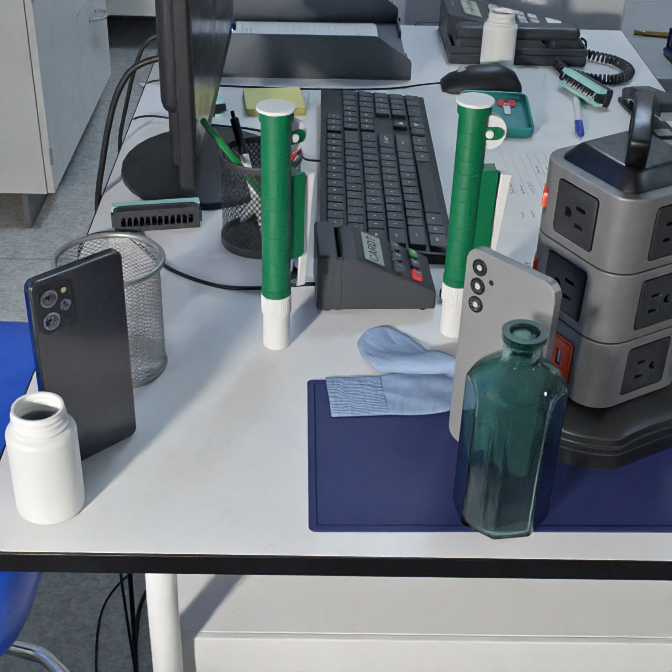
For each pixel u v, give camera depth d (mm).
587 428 829
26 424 733
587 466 839
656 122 1429
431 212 1167
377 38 1518
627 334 797
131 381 835
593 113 1465
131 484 813
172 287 1054
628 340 803
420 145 1317
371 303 1019
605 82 1554
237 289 1050
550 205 801
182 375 932
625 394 832
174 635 898
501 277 768
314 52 1526
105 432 837
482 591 988
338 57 1531
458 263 950
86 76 3210
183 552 755
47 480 751
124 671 1689
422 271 1040
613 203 744
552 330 754
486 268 775
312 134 1378
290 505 798
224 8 1286
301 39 1516
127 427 852
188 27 945
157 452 845
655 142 788
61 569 758
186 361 949
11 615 828
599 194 752
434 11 1855
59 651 1718
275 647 939
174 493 806
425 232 1137
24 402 758
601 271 773
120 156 1306
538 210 1215
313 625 949
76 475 768
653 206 743
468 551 764
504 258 765
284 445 856
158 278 895
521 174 1294
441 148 1353
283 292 936
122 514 785
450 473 832
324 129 1342
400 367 934
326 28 1716
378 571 762
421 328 1005
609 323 789
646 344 815
